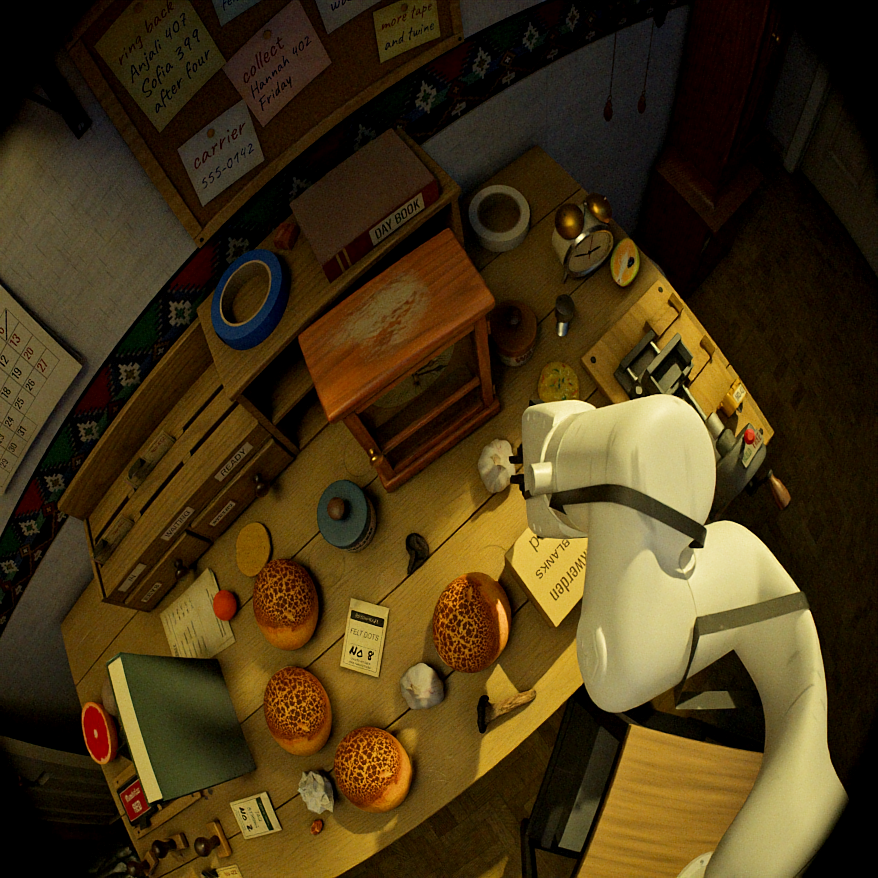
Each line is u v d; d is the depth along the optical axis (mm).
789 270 1467
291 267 585
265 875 571
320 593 689
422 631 651
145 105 357
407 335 476
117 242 448
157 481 639
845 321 1360
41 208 330
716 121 938
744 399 637
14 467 472
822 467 1251
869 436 1221
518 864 1128
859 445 1227
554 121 843
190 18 324
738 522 1282
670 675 226
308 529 718
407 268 498
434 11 506
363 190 559
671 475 226
